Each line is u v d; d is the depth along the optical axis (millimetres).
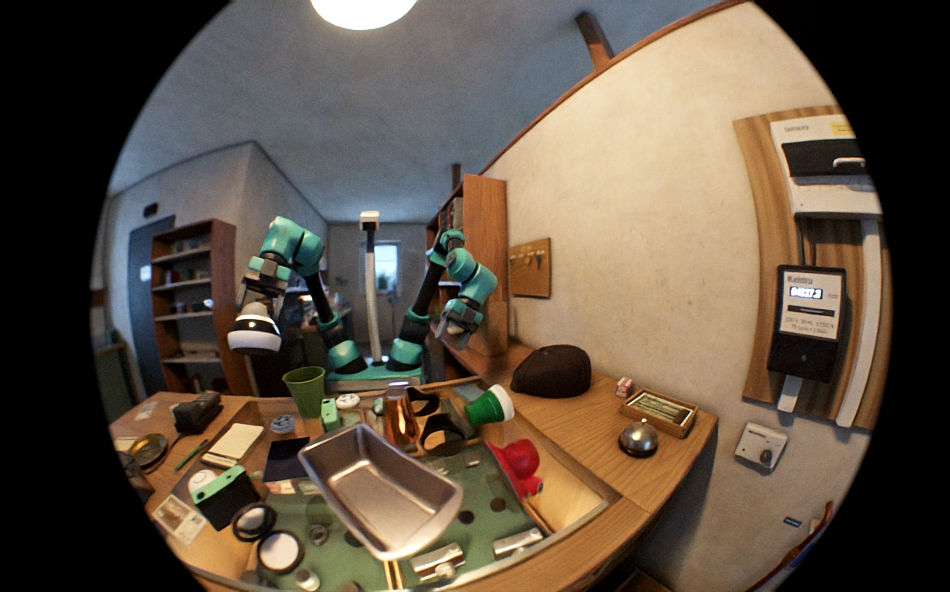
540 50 750
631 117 494
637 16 357
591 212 736
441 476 246
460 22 558
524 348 1132
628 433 343
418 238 4821
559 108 765
